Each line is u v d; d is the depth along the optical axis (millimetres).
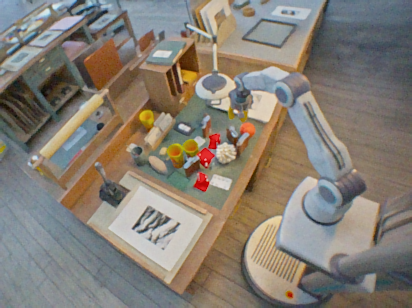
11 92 3045
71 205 1350
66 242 2041
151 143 1425
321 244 685
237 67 1650
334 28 2792
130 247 1089
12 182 2709
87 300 1676
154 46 2041
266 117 1327
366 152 1719
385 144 1710
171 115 1573
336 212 646
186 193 1213
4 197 2597
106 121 1710
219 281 1521
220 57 1678
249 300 1387
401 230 564
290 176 1820
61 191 1437
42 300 1754
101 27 3093
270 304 1335
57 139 1218
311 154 657
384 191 1513
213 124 1434
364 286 592
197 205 1156
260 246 1369
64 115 3204
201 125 1456
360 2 2981
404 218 573
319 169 645
